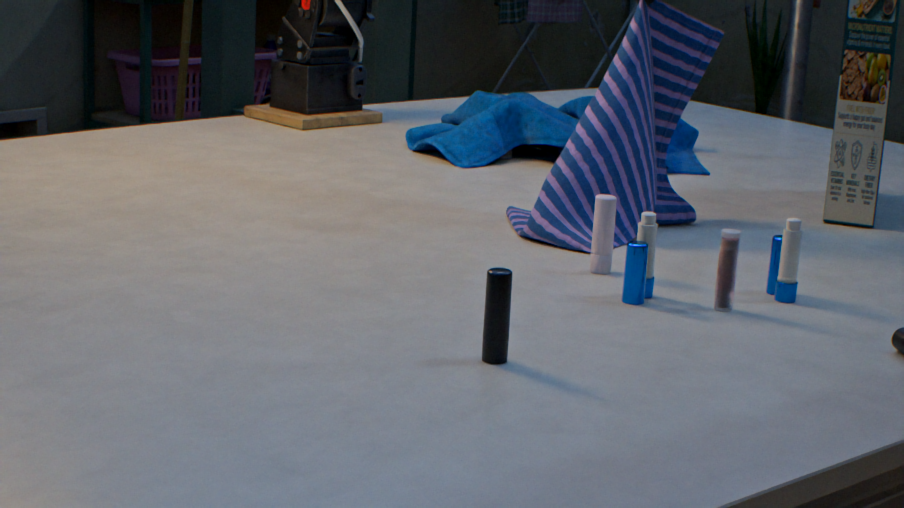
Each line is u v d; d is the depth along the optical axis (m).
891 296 1.327
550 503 0.853
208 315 1.170
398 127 2.052
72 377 1.020
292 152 1.843
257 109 2.066
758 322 1.222
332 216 1.514
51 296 1.206
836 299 1.305
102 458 0.886
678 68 1.521
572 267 1.361
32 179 1.645
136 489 0.845
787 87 2.664
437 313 1.201
